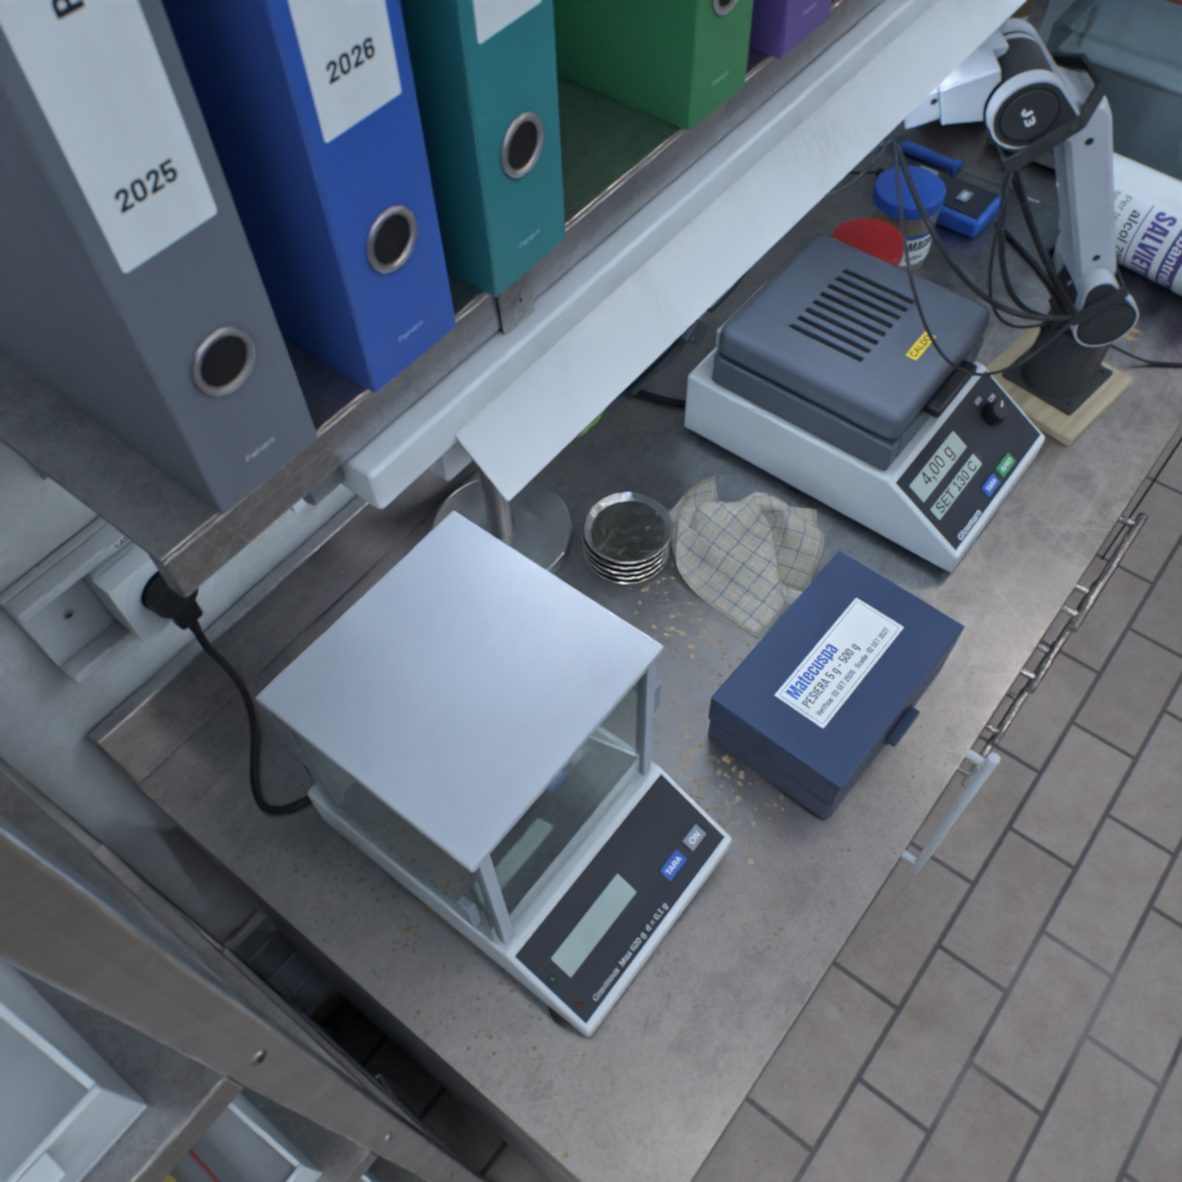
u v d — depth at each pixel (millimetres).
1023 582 1075
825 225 1380
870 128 707
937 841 1247
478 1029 853
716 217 634
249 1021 501
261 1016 525
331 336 468
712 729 965
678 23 539
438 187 481
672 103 577
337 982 1367
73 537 779
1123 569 2159
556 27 591
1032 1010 1703
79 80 301
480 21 409
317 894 915
